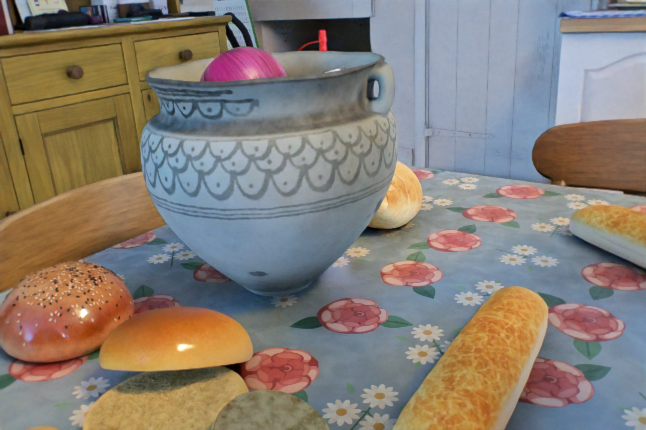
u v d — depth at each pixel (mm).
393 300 519
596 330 456
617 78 1768
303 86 409
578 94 1843
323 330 479
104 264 627
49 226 703
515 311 410
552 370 413
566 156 823
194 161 420
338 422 376
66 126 1951
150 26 2138
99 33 1976
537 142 835
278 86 404
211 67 505
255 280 500
